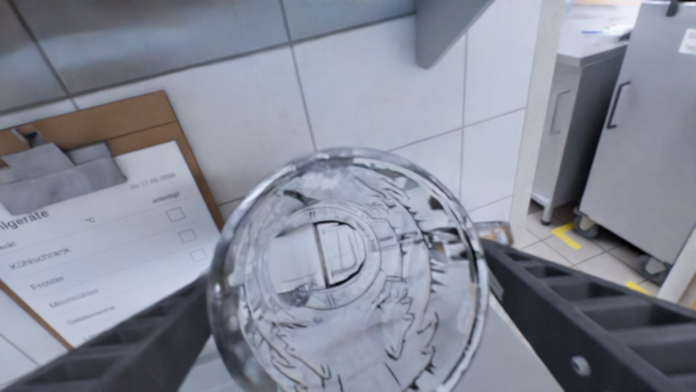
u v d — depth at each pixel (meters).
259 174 0.392
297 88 0.357
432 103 0.419
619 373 0.052
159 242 0.381
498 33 0.401
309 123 0.380
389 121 0.412
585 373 0.060
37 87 0.286
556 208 2.014
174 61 0.309
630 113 1.329
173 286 0.417
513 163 0.519
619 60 1.433
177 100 0.326
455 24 0.303
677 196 1.265
